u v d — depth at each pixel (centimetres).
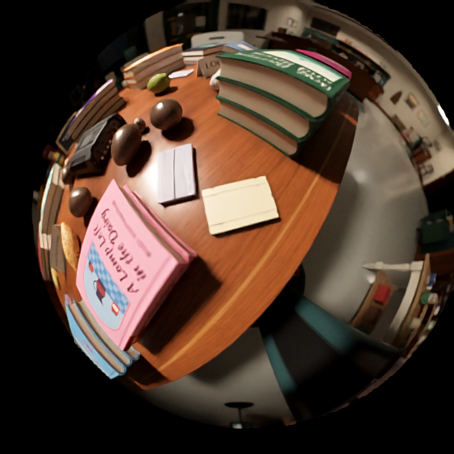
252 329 75.4
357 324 59.8
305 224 17.2
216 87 20.9
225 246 15.6
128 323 7.0
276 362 18.5
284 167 18.8
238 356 66.8
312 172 19.2
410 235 114.4
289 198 17.8
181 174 16.1
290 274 15.6
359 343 10.0
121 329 6.3
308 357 15.2
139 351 8.7
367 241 100.3
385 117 220.3
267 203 16.3
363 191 112.7
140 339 10.0
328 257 93.1
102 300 6.8
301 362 14.8
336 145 21.7
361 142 134.4
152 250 9.7
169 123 15.6
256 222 15.8
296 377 11.0
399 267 50.4
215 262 15.1
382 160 135.8
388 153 147.8
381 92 158.3
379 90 158.6
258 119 16.7
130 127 12.7
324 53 126.8
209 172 17.5
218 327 13.0
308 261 91.1
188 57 27.5
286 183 18.3
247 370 61.9
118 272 8.5
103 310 6.4
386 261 98.1
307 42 117.9
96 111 12.5
